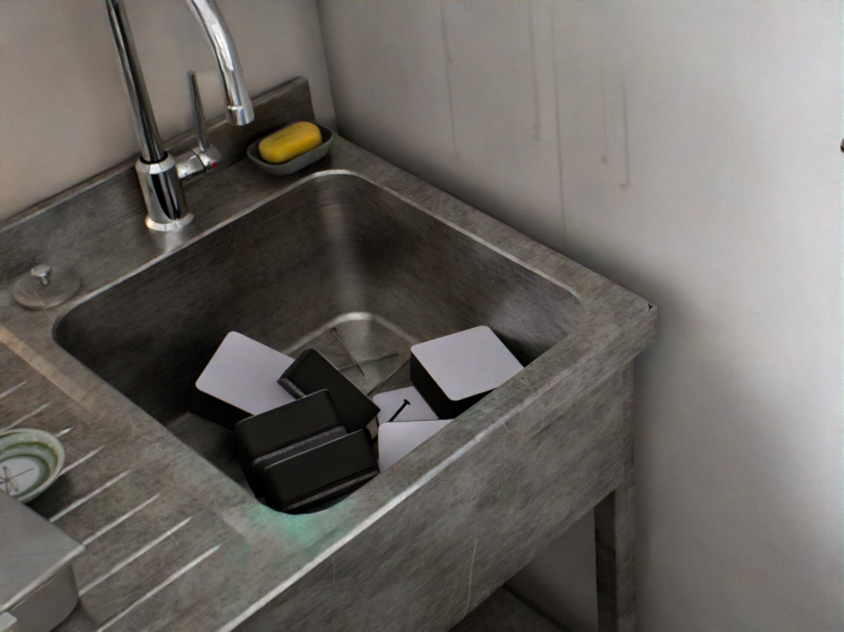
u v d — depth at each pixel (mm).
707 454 1541
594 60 1338
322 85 1676
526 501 1370
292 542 1155
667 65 1274
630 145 1365
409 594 1277
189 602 1115
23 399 1302
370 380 1613
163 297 1485
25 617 1056
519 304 1490
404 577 1259
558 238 1525
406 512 1208
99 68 1429
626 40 1294
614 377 1403
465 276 1535
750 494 1524
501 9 1394
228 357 1526
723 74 1232
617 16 1286
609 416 1429
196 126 1488
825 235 1247
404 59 1552
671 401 1536
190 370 1551
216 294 1540
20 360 1346
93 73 1426
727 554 1615
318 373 1439
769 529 1533
